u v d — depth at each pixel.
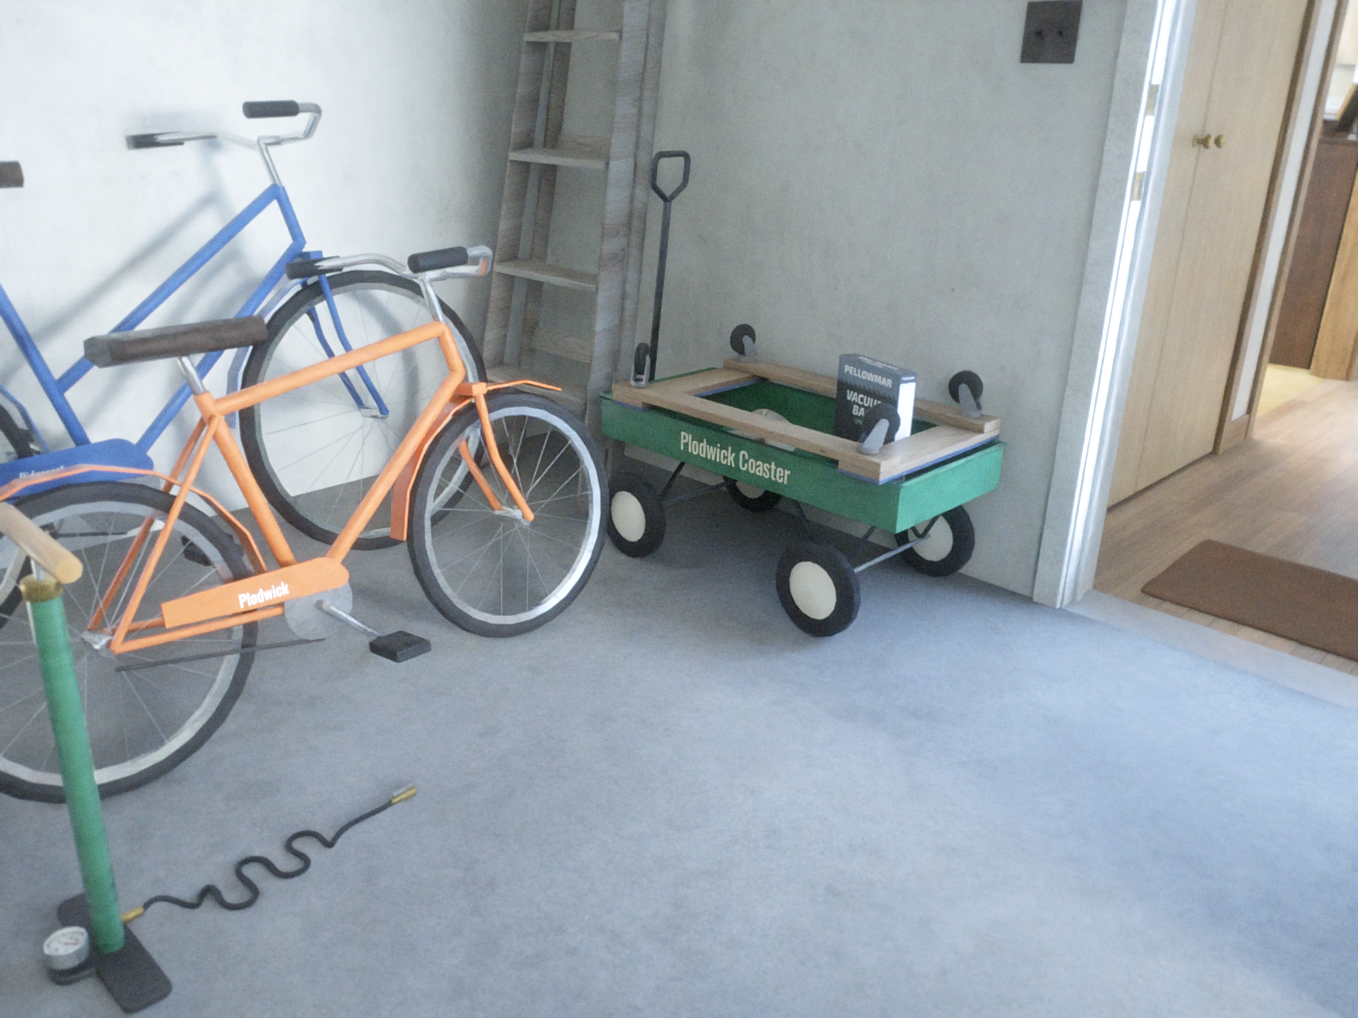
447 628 2.356
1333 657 2.343
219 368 2.813
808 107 2.684
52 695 1.318
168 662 1.773
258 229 2.787
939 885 1.643
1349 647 2.370
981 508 2.614
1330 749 2.013
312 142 2.826
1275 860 1.717
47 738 1.935
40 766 1.858
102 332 2.590
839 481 2.266
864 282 2.691
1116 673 2.253
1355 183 4.417
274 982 1.435
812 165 2.716
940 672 2.237
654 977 1.460
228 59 2.625
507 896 1.596
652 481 3.244
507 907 1.575
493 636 2.276
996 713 2.097
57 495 1.660
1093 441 2.396
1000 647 2.344
